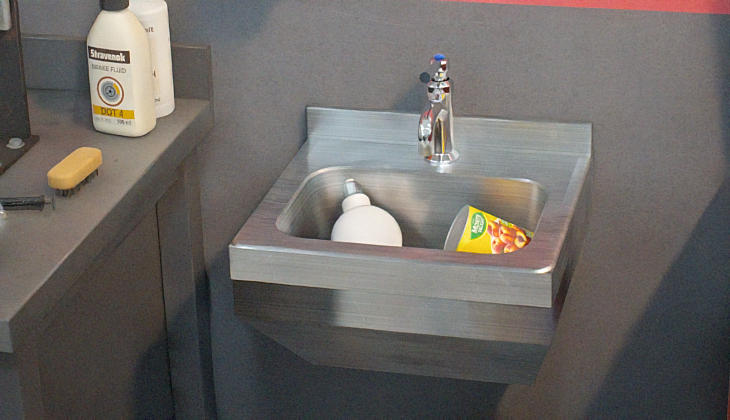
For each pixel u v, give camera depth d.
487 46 2.359
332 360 2.312
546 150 2.366
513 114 2.380
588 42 2.320
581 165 2.325
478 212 2.233
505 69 2.363
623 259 2.405
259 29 2.438
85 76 2.513
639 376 2.455
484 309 2.076
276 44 2.439
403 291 2.094
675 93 2.311
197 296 2.516
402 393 2.563
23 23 2.533
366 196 2.328
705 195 2.345
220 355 2.624
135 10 2.366
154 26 2.373
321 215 2.353
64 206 2.145
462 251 2.098
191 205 2.475
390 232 2.273
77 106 2.469
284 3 2.416
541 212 2.276
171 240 2.488
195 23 2.461
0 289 1.935
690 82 2.301
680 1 2.270
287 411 2.625
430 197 2.333
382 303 2.109
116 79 2.326
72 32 2.516
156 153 2.297
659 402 2.460
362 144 2.426
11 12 2.284
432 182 2.328
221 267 2.575
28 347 1.964
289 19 2.422
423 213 2.341
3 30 2.295
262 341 2.597
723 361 2.414
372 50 2.404
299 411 2.620
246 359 2.614
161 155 2.296
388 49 2.397
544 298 2.048
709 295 2.389
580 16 2.312
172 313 2.527
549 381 2.494
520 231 2.236
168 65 2.408
